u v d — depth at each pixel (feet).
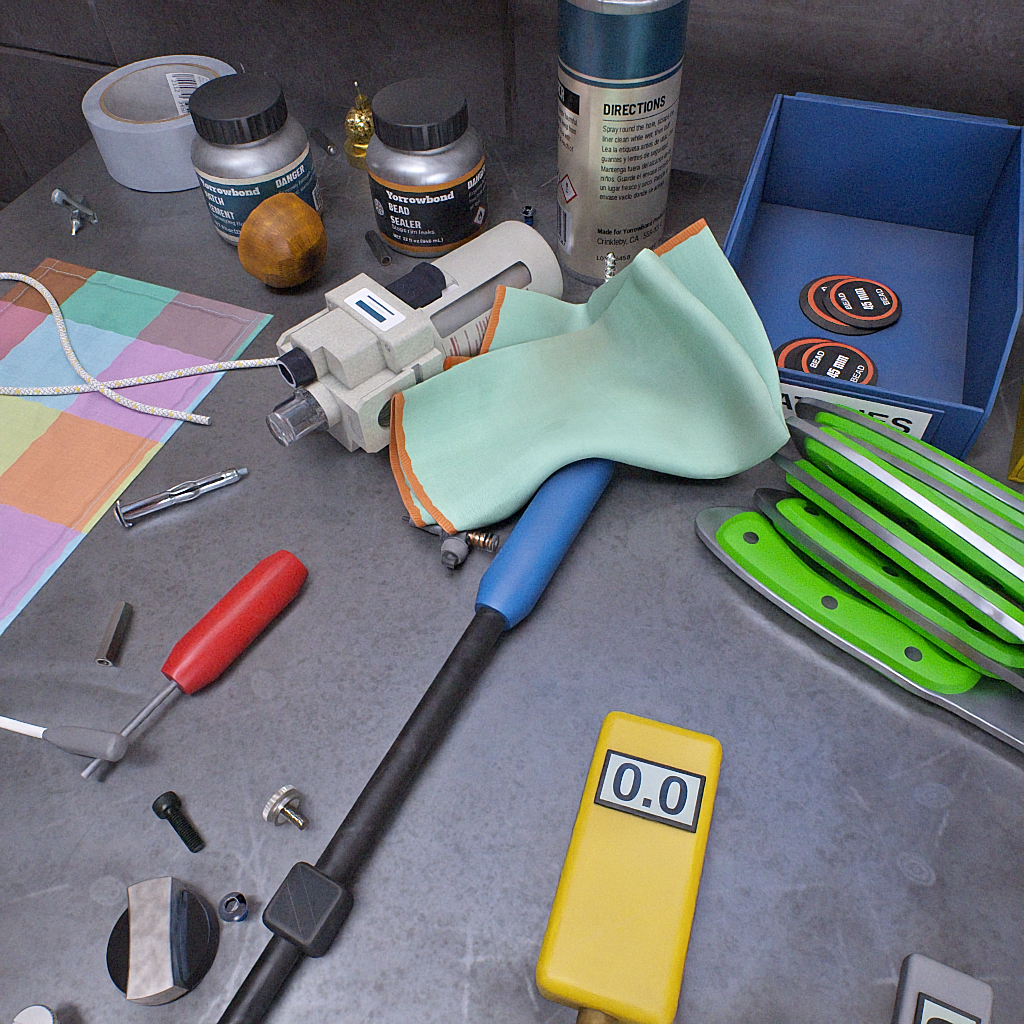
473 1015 1.024
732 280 1.387
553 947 0.987
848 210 1.897
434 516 1.388
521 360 1.575
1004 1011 1.006
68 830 1.173
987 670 1.186
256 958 1.070
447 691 1.208
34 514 1.500
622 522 1.445
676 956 0.978
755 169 1.612
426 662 1.304
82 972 1.068
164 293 1.848
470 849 1.138
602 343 1.602
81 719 1.270
